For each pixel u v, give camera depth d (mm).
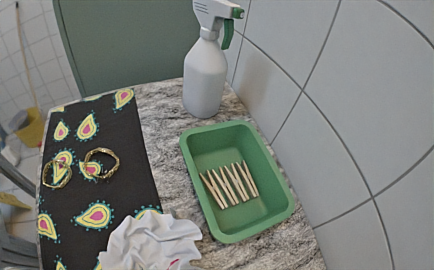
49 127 381
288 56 259
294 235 270
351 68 152
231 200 294
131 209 291
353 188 186
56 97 1366
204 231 278
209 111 390
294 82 267
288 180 332
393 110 106
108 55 441
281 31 250
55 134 369
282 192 259
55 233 251
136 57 477
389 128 117
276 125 348
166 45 474
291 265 239
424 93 55
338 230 213
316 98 231
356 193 180
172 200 305
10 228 905
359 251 162
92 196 297
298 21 205
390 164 121
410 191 87
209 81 323
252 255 255
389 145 120
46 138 362
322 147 241
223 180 317
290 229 277
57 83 1265
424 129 64
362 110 154
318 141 247
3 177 1131
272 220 230
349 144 187
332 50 171
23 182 504
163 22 412
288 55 258
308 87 240
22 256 253
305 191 294
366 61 125
